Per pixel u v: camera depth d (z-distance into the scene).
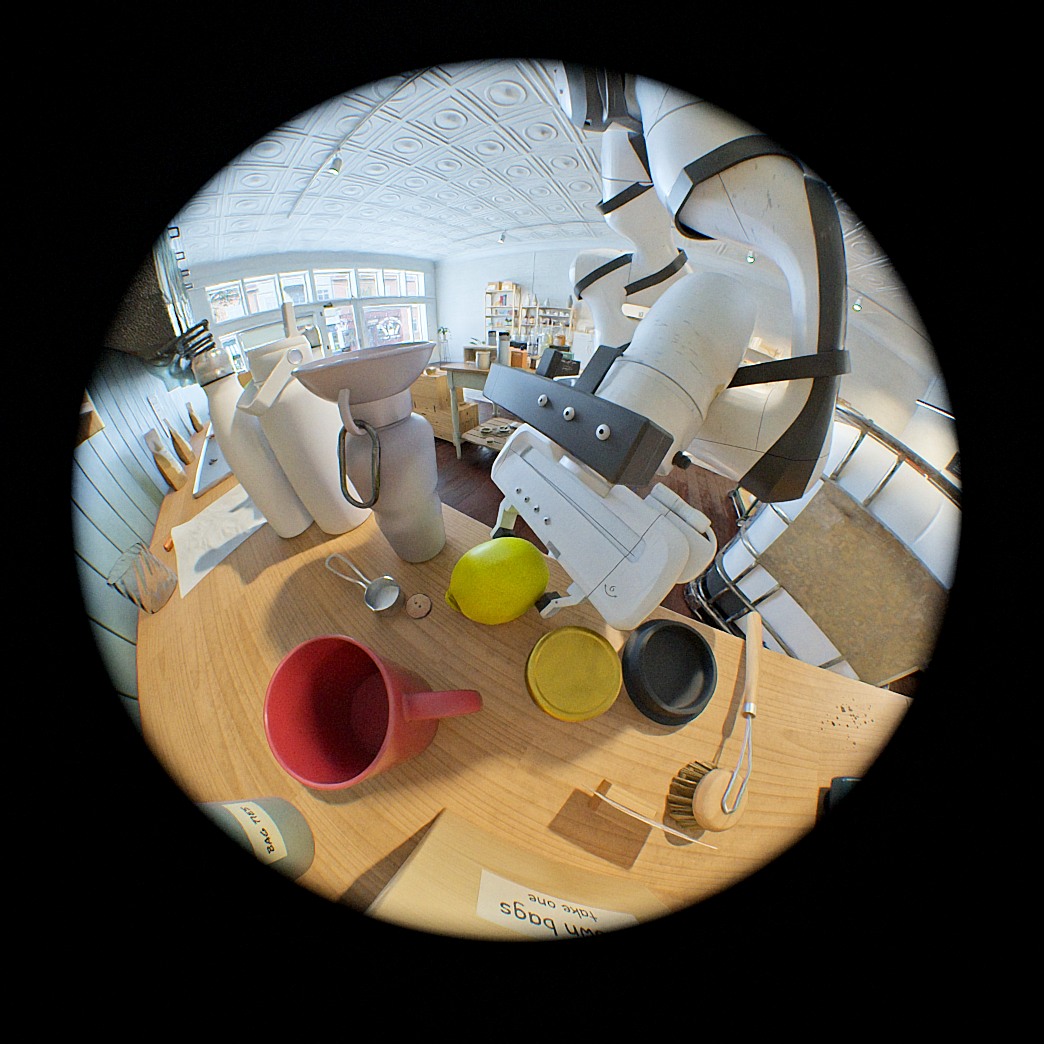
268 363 0.131
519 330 4.996
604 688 0.117
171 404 0.454
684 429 0.127
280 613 0.175
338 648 0.108
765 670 0.143
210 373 0.110
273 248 1.676
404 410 0.156
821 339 0.061
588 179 1.334
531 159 1.091
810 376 0.078
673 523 0.130
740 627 0.800
